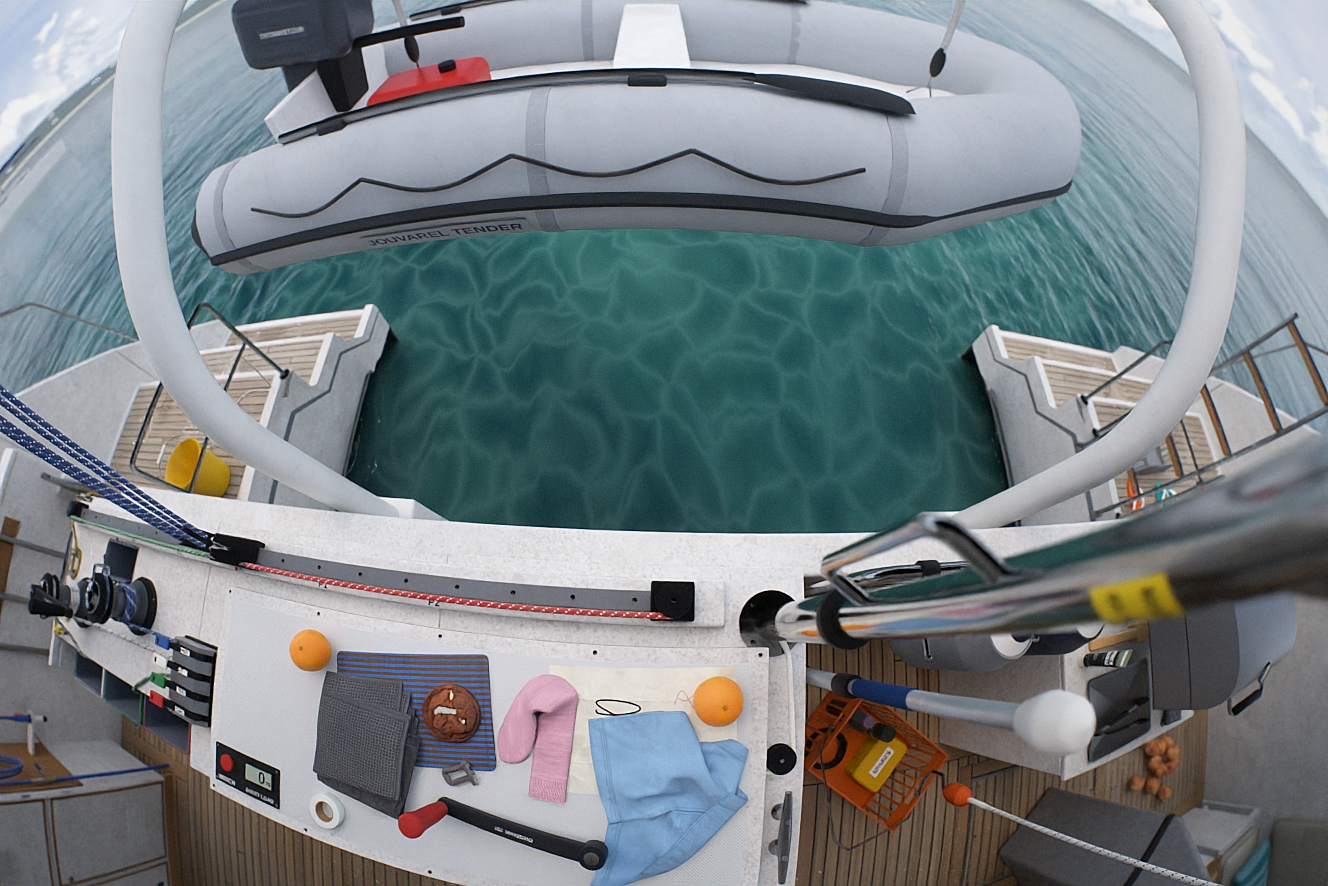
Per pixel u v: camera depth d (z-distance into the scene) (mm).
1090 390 2045
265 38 819
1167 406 459
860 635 366
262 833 1108
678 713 613
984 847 1014
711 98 812
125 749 1165
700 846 519
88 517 768
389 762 563
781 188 888
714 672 646
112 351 1792
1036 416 2076
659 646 707
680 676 646
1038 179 843
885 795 1103
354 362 2545
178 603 734
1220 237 295
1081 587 134
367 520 993
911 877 1017
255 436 728
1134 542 109
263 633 675
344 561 745
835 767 1226
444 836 545
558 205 951
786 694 664
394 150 861
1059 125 770
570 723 616
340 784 552
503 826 531
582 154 866
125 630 698
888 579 608
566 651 669
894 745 1167
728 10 1243
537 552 955
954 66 1062
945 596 240
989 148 788
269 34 812
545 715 604
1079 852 694
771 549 937
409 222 985
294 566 720
